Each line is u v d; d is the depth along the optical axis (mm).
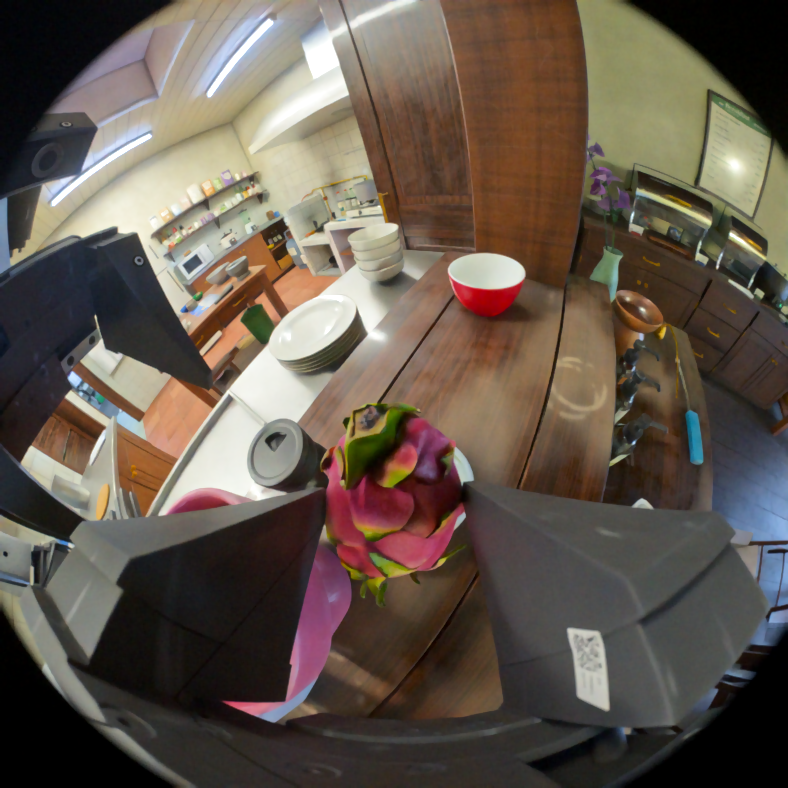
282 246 3361
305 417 287
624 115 440
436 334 321
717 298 592
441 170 514
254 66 605
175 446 1721
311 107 913
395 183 615
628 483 267
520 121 160
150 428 2016
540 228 277
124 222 1205
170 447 1733
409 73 273
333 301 580
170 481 420
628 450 255
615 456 298
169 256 1939
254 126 1575
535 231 285
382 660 125
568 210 229
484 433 229
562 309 308
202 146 1460
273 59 615
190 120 904
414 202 651
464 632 131
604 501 267
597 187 241
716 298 598
